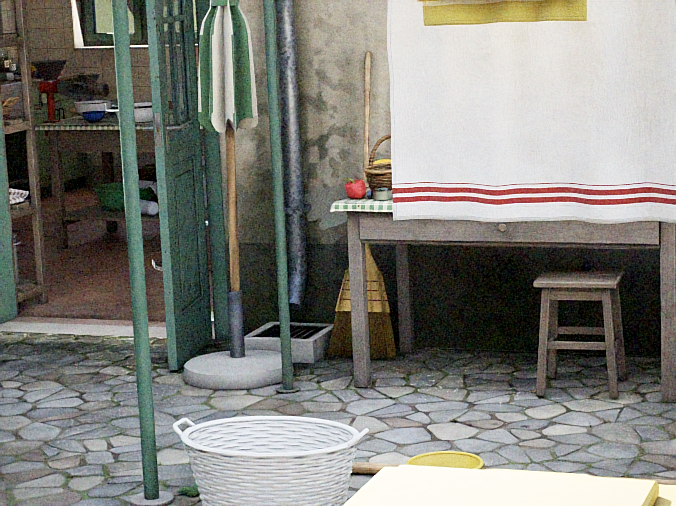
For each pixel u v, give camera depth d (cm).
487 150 503.4
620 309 660.2
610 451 575.1
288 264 750.5
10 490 563.0
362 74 722.8
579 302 708.4
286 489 508.1
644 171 493.2
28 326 815.8
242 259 757.7
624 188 494.4
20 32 844.1
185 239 727.2
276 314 756.9
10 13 1311.2
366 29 718.6
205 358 703.5
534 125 499.4
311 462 505.7
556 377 676.4
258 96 740.9
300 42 729.8
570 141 497.3
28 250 1034.5
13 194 846.8
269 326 746.7
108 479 570.2
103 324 812.8
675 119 483.4
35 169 857.0
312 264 746.6
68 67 1309.9
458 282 725.0
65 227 1032.9
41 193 1261.2
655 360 698.0
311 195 740.8
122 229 1099.6
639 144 492.3
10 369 731.2
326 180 737.2
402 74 510.0
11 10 1312.5
